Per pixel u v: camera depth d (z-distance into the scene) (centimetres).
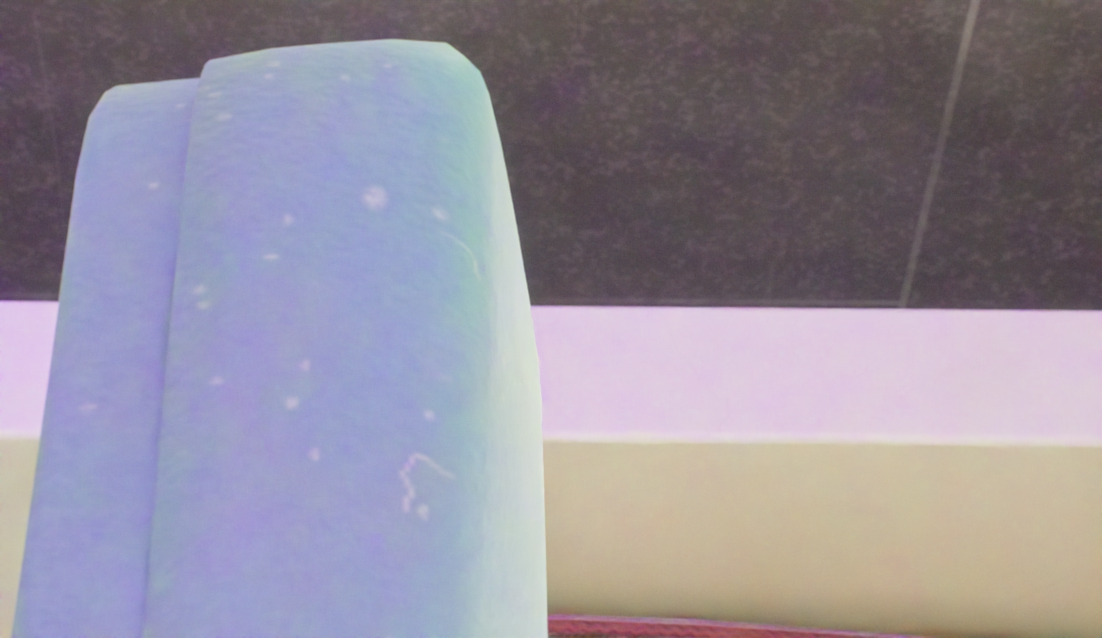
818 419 39.1
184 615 6.1
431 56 7.5
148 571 6.2
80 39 54.2
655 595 42.3
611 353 39.6
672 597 42.4
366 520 6.3
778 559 41.5
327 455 6.4
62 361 6.7
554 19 54.0
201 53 54.6
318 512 6.3
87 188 7.1
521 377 7.4
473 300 6.9
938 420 39.1
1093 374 39.7
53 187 58.0
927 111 56.5
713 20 54.1
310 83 7.3
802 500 40.2
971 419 39.2
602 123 56.6
